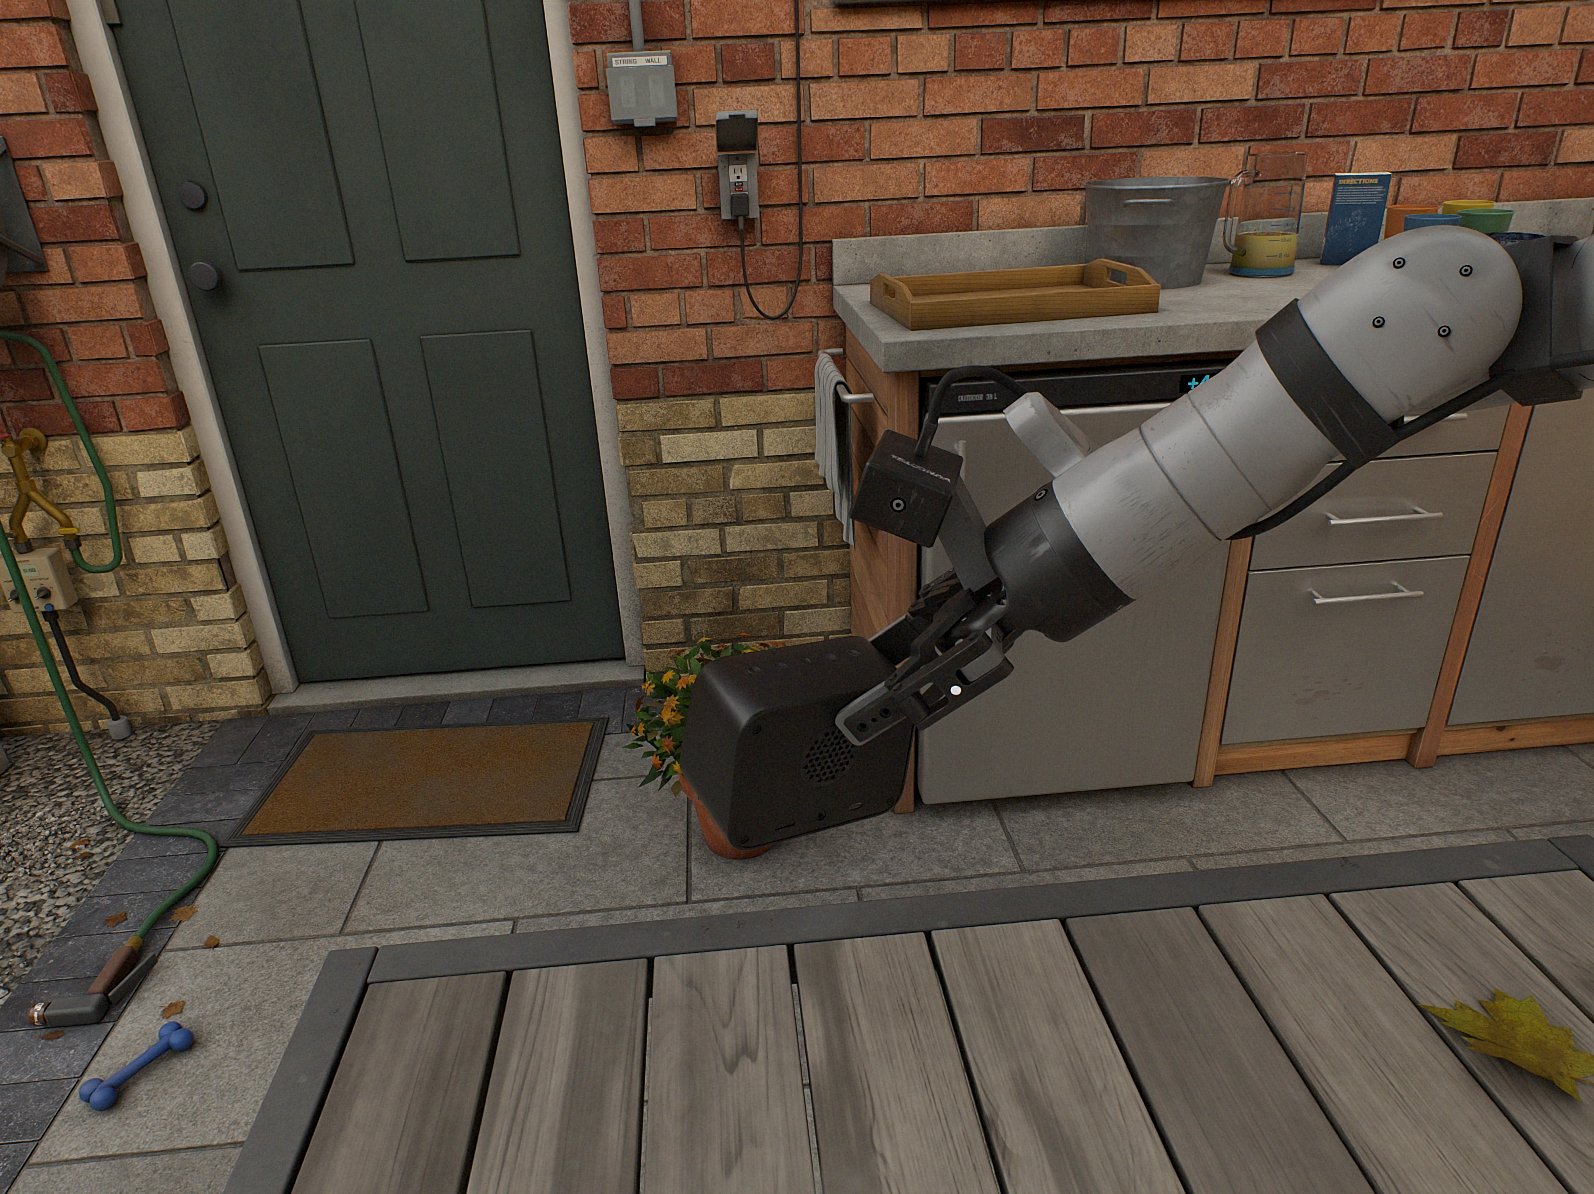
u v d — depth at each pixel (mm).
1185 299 1787
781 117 1993
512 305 2185
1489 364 419
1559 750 2091
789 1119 559
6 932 1806
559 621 2508
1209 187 1809
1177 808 1975
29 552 2152
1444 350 410
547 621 2506
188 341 2133
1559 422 1756
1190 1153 531
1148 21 1982
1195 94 2038
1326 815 1935
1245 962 646
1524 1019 595
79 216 1964
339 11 1933
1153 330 1600
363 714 2432
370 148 2036
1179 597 1800
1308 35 2010
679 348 2164
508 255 2138
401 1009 641
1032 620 515
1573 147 2144
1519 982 622
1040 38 1972
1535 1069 557
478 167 2061
